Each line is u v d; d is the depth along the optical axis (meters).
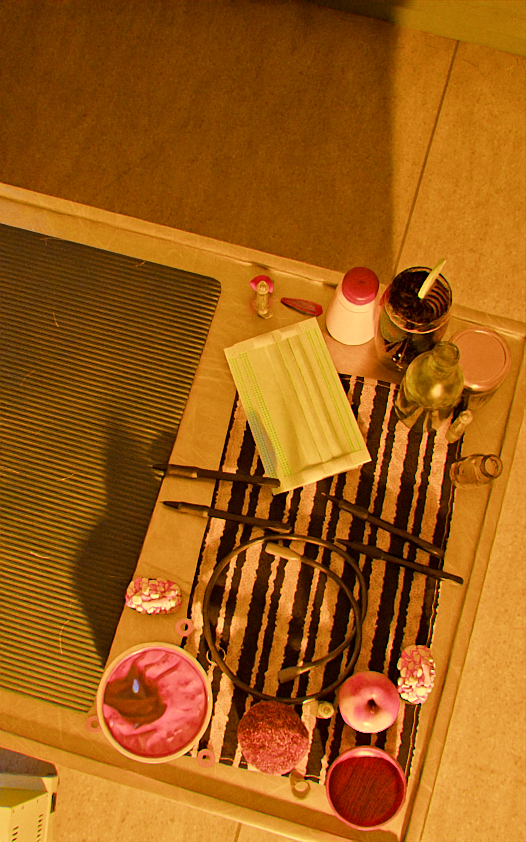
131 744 1.017
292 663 1.069
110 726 1.025
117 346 1.162
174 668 1.035
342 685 1.028
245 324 1.174
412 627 1.079
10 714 1.064
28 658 1.073
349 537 1.104
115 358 1.158
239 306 1.179
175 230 1.197
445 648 1.077
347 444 1.125
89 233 1.205
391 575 1.094
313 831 1.025
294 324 1.160
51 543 1.105
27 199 1.210
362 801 1.027
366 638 1.077
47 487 1.121
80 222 1.209
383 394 1.145
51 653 1.075
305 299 1.181
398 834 1.030
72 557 1.101
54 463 1.128
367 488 1.118
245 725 1.028
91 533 1.107
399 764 1.015
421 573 1.087
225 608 1.080
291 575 1.095
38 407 1.144
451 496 1.115
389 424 1.136
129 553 1.101
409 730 1.052
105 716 1.029
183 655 1.034
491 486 1.119
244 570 1.096
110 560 1.099
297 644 1.069
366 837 1.029
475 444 1.134
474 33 2.214
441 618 1.086
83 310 1.174
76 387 1.150
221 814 1.030
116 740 1.018
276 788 1.043
